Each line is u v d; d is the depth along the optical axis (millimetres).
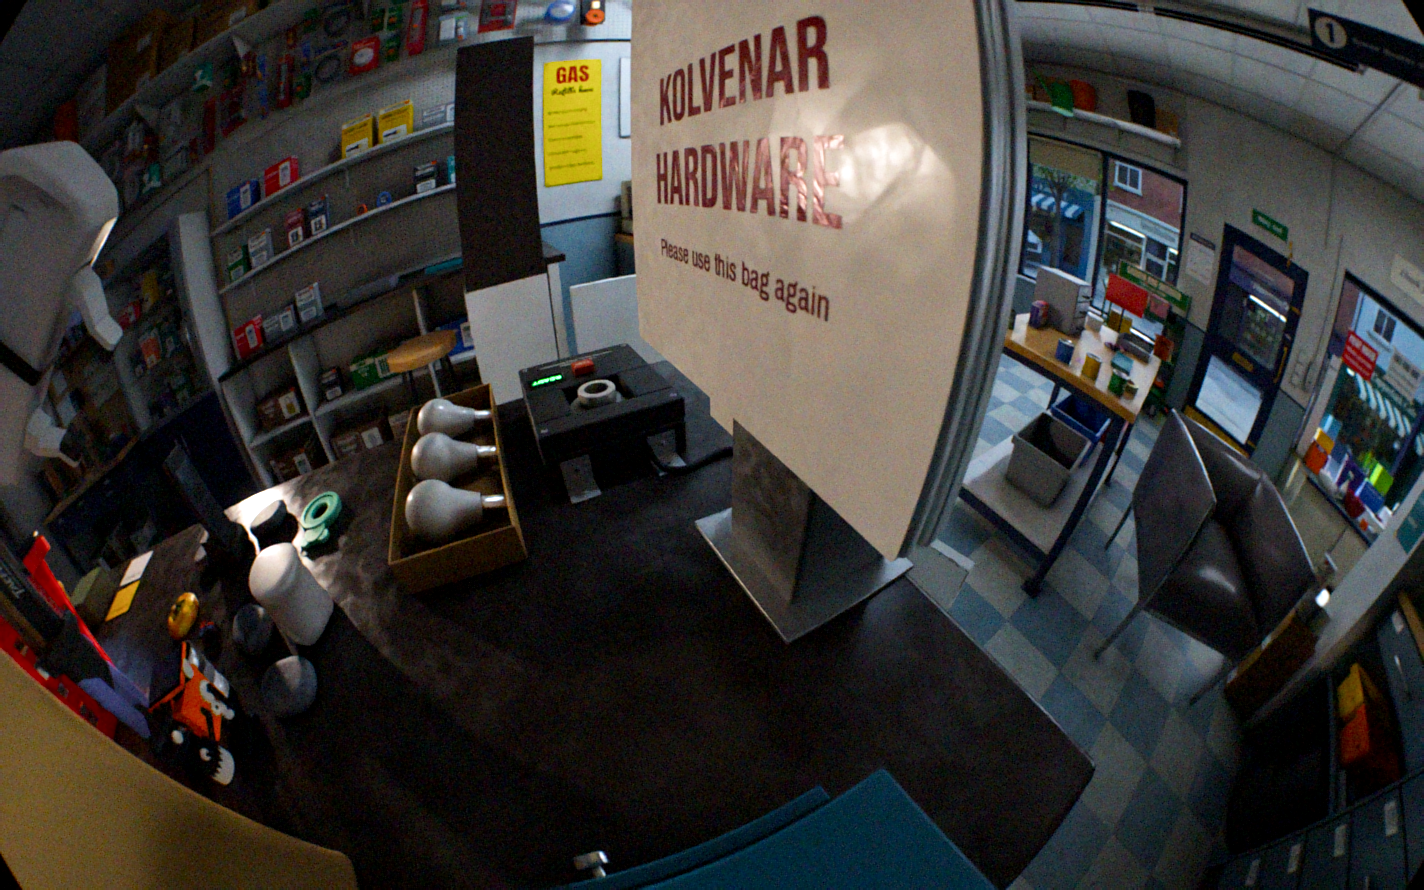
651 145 226
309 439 1507
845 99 100
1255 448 1330
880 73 84
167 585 183
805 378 172
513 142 1129
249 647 182
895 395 132
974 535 1490
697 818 180
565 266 2072
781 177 142
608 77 1566
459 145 1033
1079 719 761
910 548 147
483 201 1183
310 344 1400
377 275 1530
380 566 321
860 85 92
